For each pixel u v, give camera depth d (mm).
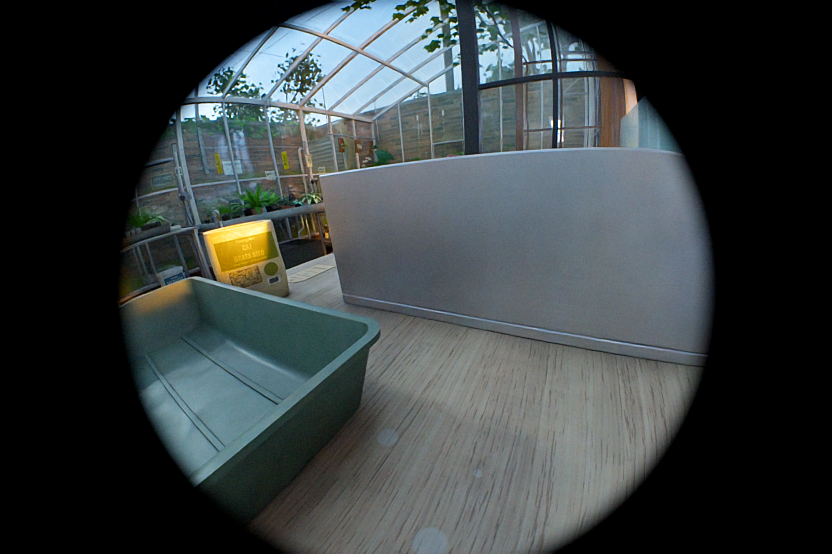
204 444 136
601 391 158
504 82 838
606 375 170
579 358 191
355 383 144
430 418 154
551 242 184
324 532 97
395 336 242
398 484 118
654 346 172
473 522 99
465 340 227
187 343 249
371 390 180
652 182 139
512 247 199
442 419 153
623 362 179
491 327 234
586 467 114
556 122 810
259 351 222
